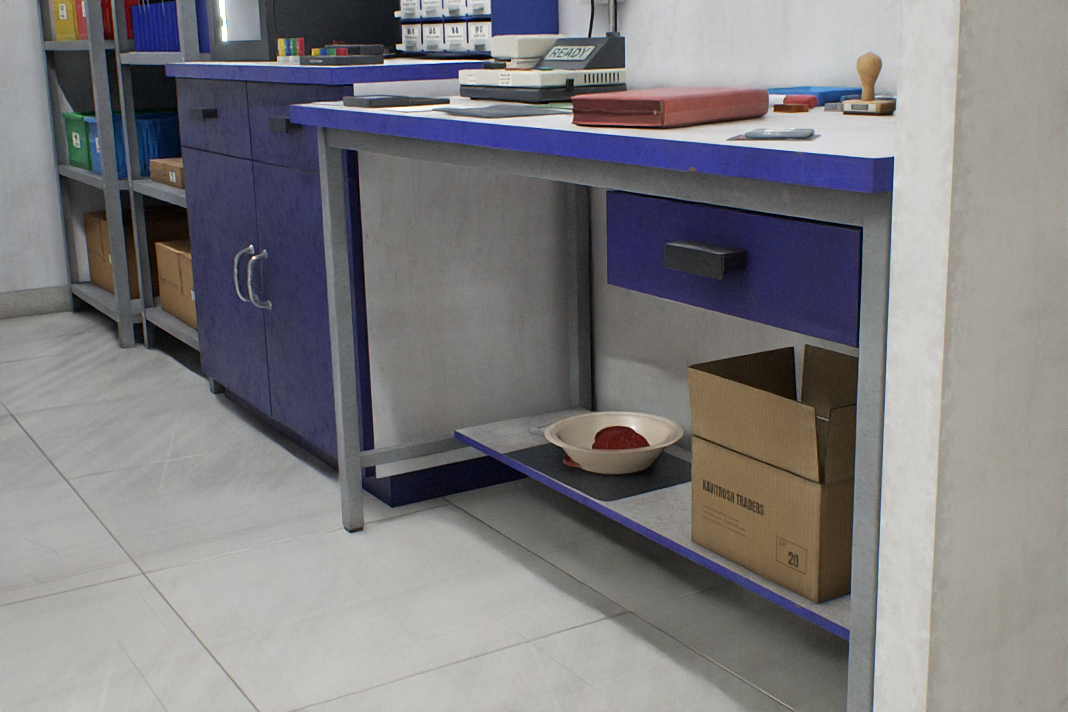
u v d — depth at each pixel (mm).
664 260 1436
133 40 3826
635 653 1957
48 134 4416
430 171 2476
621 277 1572
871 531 1267
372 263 2451
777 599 1763
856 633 1306
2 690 1897
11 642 2050
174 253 3718
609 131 1514
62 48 4096
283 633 2054
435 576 2254
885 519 1137
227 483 2752
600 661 1935
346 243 2338
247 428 3137
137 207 3899
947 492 1090
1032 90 1050
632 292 2524
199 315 3320
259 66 2640
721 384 1817
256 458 2911
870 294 1222
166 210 4453
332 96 2402
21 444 3062
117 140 3904
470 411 2622
